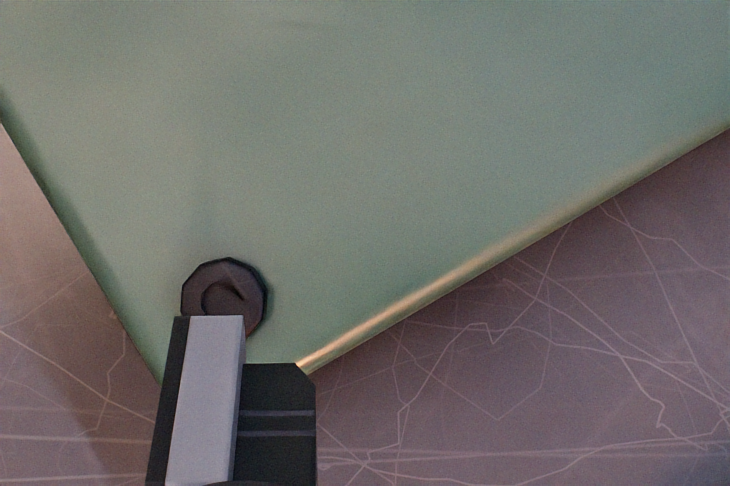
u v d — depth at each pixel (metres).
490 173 0.250
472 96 0.249
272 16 0.249
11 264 0.283
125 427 0.284
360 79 0.249
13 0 0.250
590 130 0.249
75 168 0.252
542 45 0.248
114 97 0.251
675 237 0.279
